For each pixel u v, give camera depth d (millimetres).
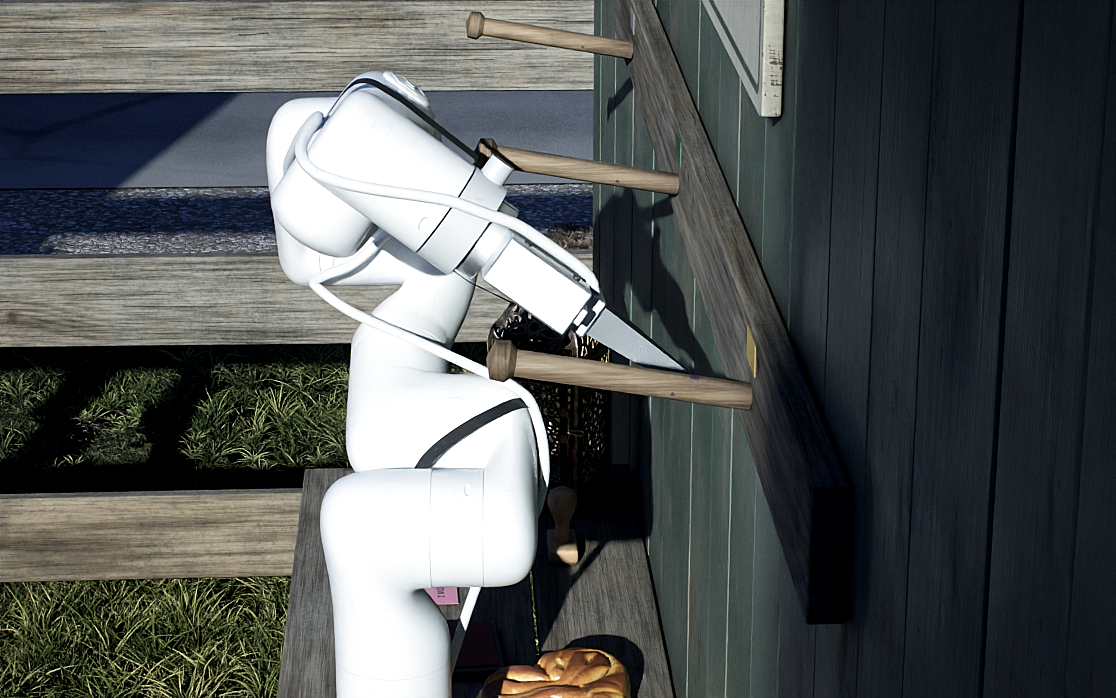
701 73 2122
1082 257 871
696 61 2156
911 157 1183
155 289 3901
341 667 2121
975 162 1039
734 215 1843
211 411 5761
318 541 2763
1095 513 860
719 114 1992
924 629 1164
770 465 1526
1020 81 960
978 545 1043
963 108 1061
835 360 1422
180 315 3917
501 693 2344
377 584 2074
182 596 4525
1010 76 973
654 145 2318
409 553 2063
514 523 2066
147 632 4552
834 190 1418
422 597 2128
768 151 1696
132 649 4382
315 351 5991
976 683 1051
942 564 1119
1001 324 998
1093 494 862
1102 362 848
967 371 1061
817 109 1478
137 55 3785
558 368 1598
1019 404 970
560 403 2787
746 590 1856
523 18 3802
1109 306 838
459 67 3819
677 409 2374
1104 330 845
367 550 2062
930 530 1146
